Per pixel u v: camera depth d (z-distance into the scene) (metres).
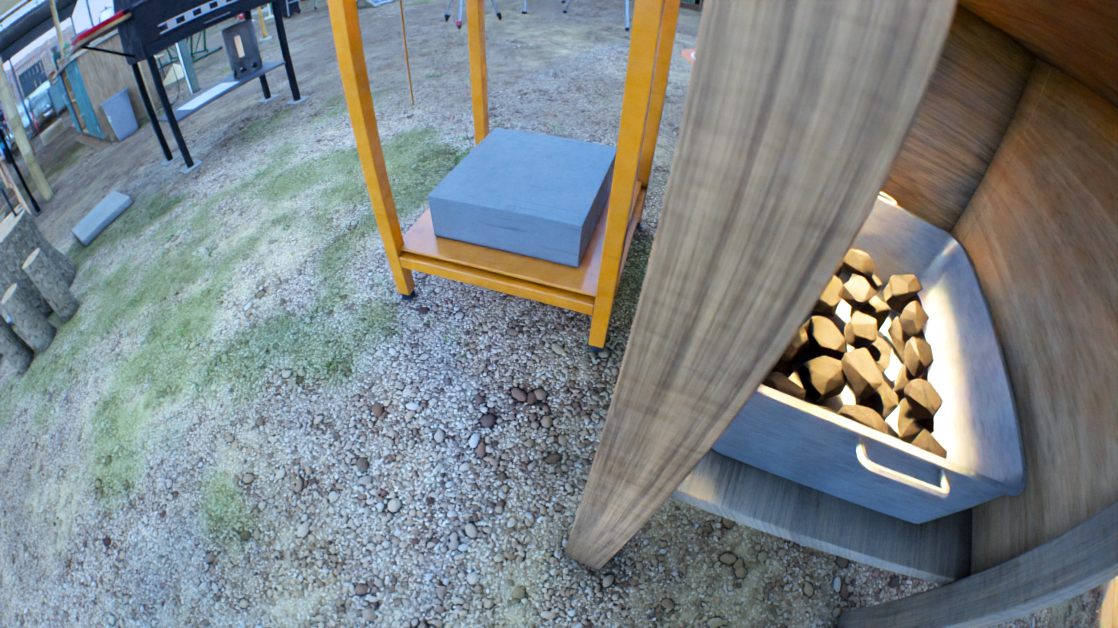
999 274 0.455
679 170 0.123
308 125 1.623
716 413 0.198
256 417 0.735
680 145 0.118
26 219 0.702
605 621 0.550
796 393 0.399
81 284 0.967
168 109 1.209
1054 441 0.256
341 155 1.410
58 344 0.788
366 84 0.580
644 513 0.334
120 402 0.706
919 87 0.070
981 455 0.324
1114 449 0.152
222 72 2.685
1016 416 0.290
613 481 0.311
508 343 0.883
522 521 0.652
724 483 0.424
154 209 1.246
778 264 0.129
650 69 0.442
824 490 0.402
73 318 0.862
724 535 0.636
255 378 0.793
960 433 0.378
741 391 0.179
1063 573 0.151
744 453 0.416
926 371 0.461
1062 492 0.214
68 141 2.438
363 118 0.607
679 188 0.128
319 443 0.715
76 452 0.594
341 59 0.529
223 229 1.133
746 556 0.610
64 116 4.003
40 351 0.753
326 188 1.262
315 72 2.214
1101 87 0.146
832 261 0.118
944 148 0.550
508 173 0.847
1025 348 0.359
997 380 0.339
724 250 0.136
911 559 0.344
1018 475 0.251
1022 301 0.384
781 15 0.078
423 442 0.734
